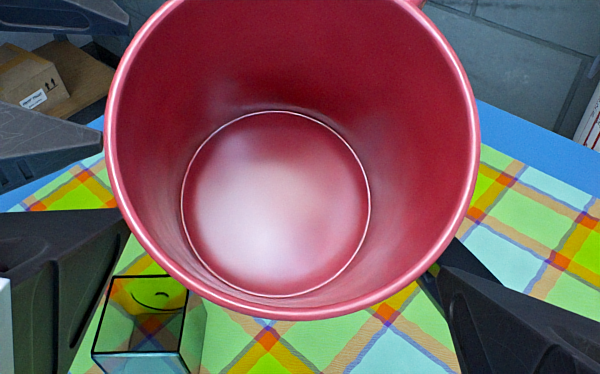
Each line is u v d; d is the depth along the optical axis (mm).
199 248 194
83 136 140
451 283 125
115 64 2267
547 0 796
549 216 583
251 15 133
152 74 122
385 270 124
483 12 884
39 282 73
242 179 200
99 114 2099
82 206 643
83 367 501
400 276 104
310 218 199
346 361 487
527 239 565
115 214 116
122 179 104
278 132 205
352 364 485
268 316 100
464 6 902
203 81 155
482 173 633
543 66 865
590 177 618
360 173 205
